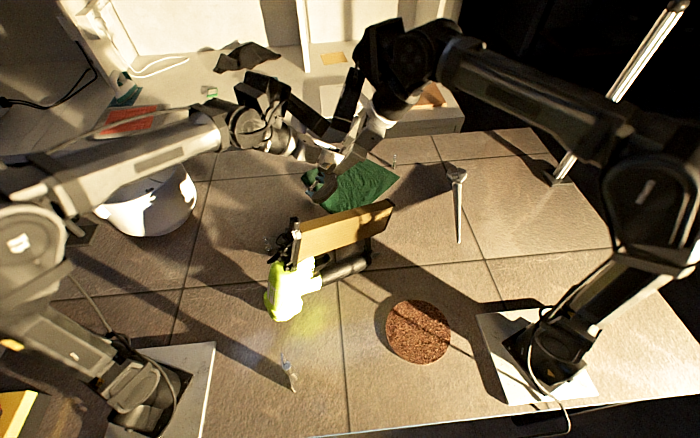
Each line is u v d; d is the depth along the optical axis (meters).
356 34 1.501
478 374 0.550
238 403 0.531
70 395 0.545
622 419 1.149
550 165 0.878
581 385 0.527
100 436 0.507
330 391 0.539
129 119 0.351
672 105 2.386
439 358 0.563
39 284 0.268
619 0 2.655
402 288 0.656
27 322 0.289
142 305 0.647
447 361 0.564
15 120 1.159
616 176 0.273
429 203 0.801
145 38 1.421
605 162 0.282
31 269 0.260
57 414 0.528
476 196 0.812
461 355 0.570
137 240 0.751
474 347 0.578
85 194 0.292
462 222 0.760
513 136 0.964
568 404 0.518
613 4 2.675
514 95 0.320
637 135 0.261
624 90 0.634
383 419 0.512
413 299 0.640
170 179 0.665
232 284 0.671
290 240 0.479
